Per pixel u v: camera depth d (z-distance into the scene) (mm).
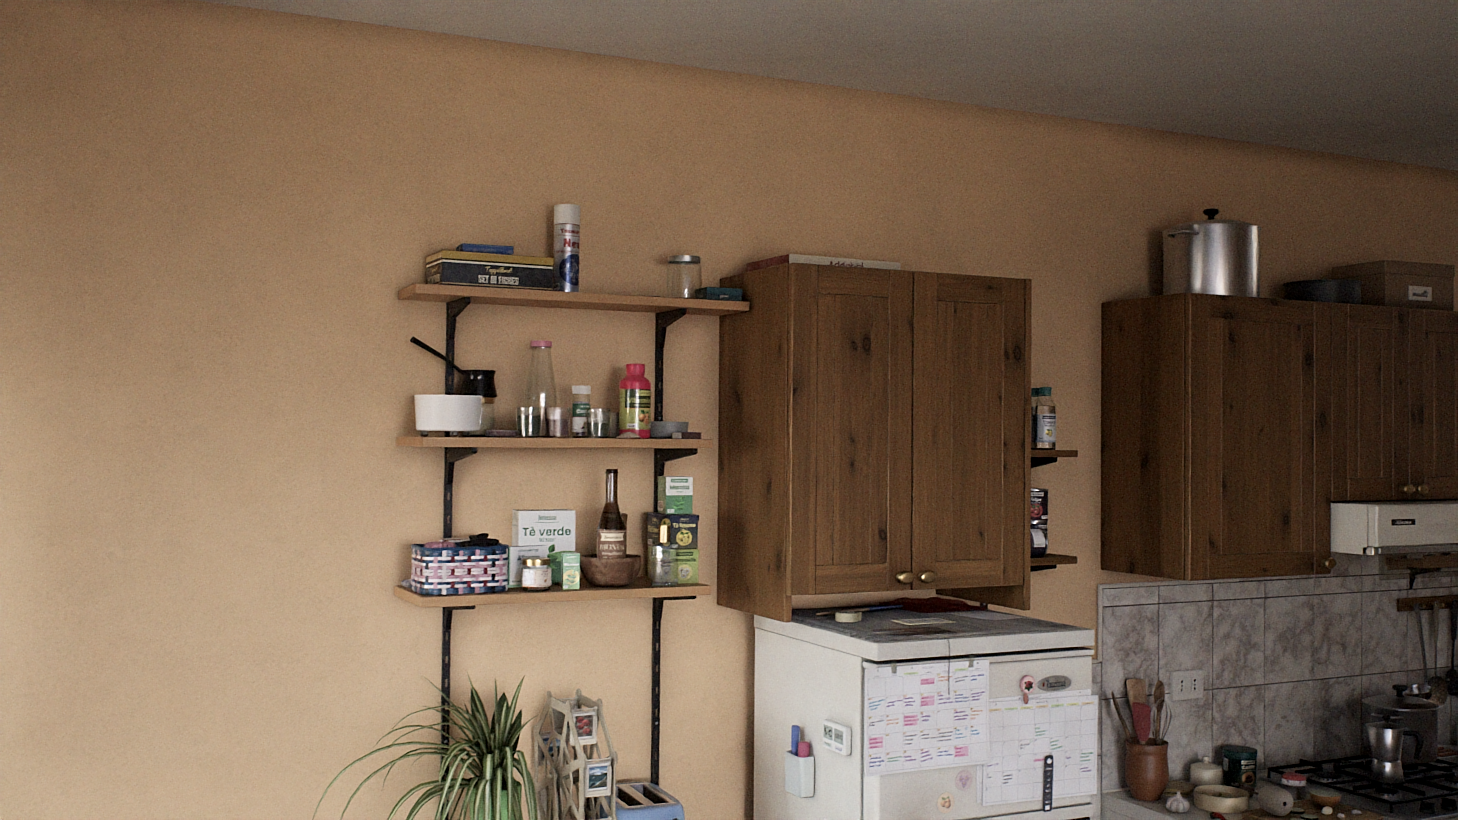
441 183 3011
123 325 2733
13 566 2644
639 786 3109
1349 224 4207
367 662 2927
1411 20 2858
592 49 3135
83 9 2711
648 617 3203
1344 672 4156
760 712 3196
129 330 2738
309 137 2892
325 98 2907
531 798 2745
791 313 2970
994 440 3192
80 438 2697
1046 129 3718
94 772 2698
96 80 2719
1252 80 3347
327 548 2895
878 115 3491
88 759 2694
